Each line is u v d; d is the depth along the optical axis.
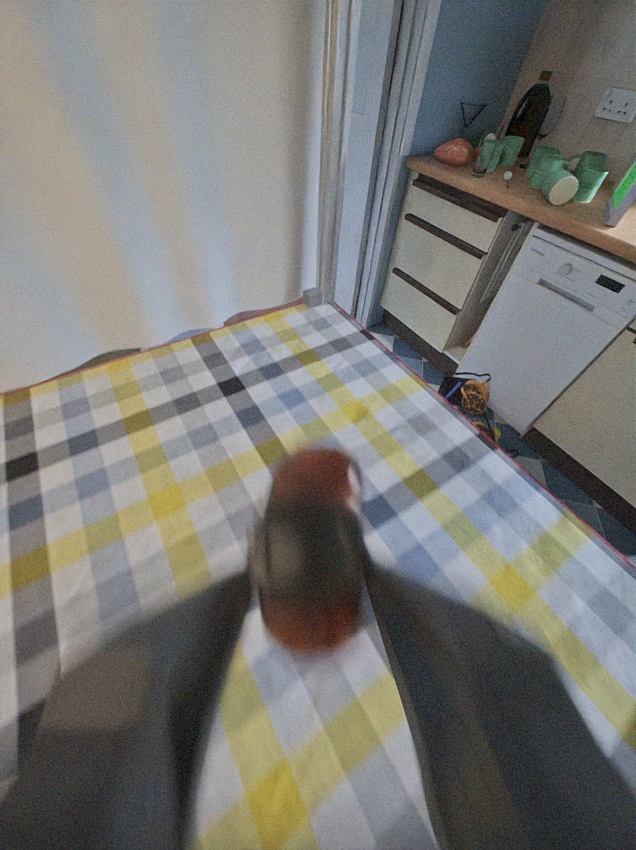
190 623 0.070
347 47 0.494
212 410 0.604
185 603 0.080
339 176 0.624
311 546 0.077
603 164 1.330
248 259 0.712
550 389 1.322
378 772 0.322
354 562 0.076
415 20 1.130
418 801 0.310
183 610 0.076
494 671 0.058
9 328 0.546
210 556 0.443
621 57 1.175
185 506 0.486
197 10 0.429
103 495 0.491
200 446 0.553
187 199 0.559
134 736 0.052
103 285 0.589
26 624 0.386
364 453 0.558
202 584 0.094
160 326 0.689
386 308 2.011
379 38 1.225
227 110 0.518
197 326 0.750
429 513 0.495
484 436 0.592
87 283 0.580
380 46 1.234
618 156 1.284
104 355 0.757
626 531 1.336
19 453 0.530
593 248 1.050
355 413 0.614
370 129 1.428
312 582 0.075
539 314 1.241
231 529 0.467
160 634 0.065
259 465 0.535
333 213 0.681
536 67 1.384
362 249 1.825
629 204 0.953
